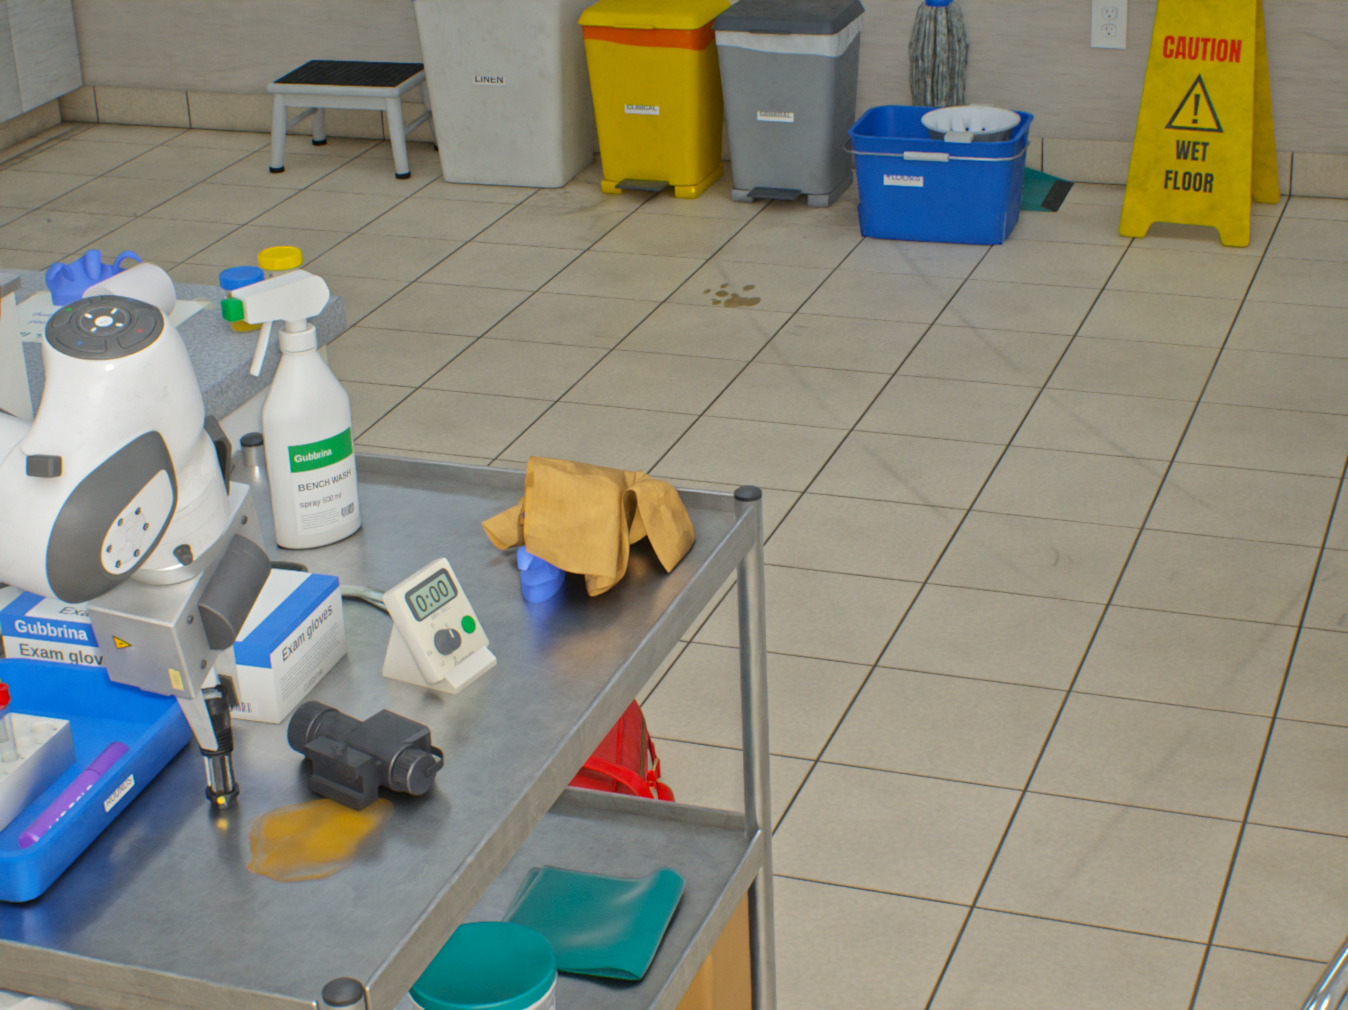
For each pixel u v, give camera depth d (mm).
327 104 6273
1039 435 4541
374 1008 1516
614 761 3299
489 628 1989
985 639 3800
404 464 2280
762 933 2332
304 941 1586
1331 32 5652
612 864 2269
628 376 4909
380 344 5141
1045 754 3469
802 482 4387
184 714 1813
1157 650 3743
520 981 1951
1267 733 3498
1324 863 3181
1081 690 3637
